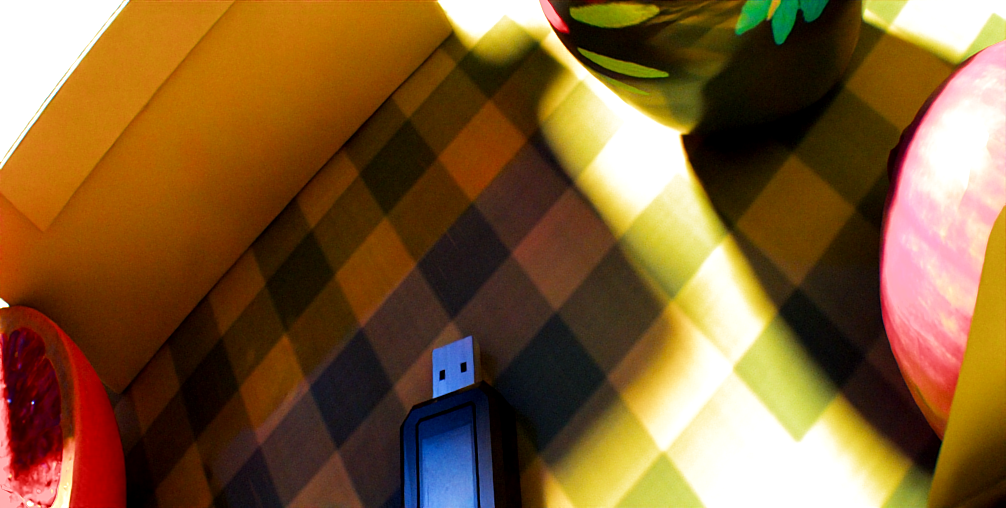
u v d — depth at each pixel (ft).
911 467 0.480
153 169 0.784
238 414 0.791
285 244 0.872
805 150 0.626
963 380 0.194
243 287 0.875
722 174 0.654
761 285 0.595
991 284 0.203
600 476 0.588
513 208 0.742
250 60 0.784
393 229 0.802
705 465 0.554
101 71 0.689
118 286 0.826
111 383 0.882
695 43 0.507
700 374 0.587
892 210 0.431
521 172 0.758
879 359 0.524
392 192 0.827
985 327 0.195
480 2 0.901
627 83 0.569
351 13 0.817
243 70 0.785
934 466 0.472
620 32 0.522
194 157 0.803
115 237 0.796
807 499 0.507
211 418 0.808
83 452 0.655
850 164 0.601
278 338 0.812
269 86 0.810
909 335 0.409
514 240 0.725
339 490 0.691
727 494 0.537
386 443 0.691
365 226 0.823
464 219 0.764
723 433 0.558
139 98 0.724
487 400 0.616
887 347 0.525
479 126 0.811
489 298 0.709
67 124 0.694
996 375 0.176
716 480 0.545
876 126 0.603
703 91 0.555
